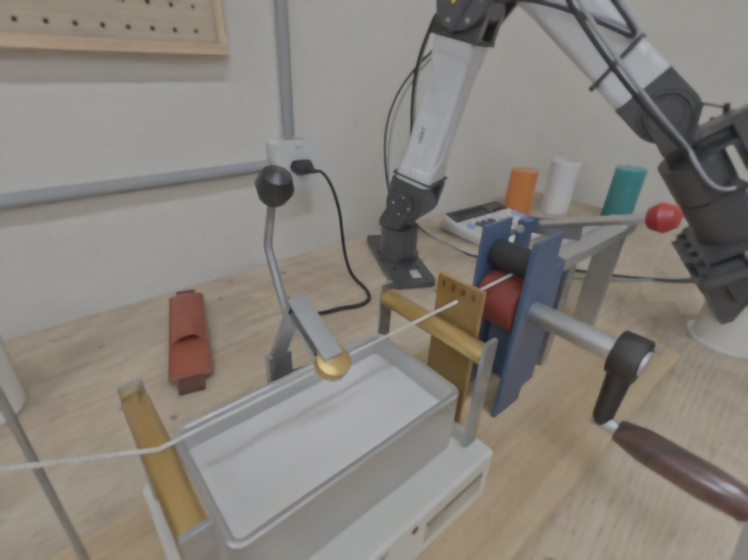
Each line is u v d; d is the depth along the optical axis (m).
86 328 0.513
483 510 0.298
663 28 0.849
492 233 0.331
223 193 0.614
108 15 0.438
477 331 0.292
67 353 0.470
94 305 0.558
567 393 0.406
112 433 0.372
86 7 0.425
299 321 0.236
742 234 0.436
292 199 0.695
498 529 0.286
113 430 0.375
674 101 0.400
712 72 0.811
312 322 0.227
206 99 0.549
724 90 0.805
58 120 0.460
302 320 0.226
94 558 0.264
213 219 0.619
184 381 0.421
